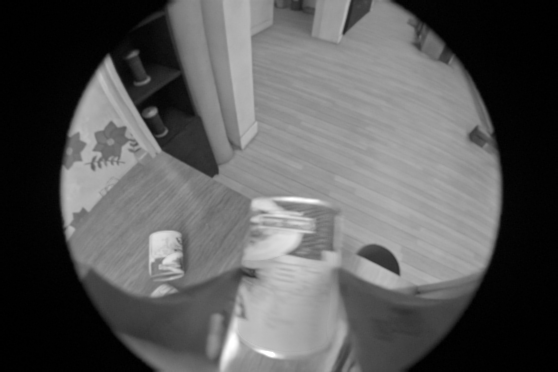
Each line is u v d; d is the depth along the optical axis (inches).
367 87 101.09
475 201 67.41
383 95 98.45
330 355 15.33
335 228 5.49
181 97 40.80
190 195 22.43
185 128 41.99
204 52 38.32
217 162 66.30
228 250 19.56
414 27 200.33
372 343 2.82
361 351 3.21
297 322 4.43
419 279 51.73
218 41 41.21
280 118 82.22
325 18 118.71
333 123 82.92
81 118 15.25
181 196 22.28
